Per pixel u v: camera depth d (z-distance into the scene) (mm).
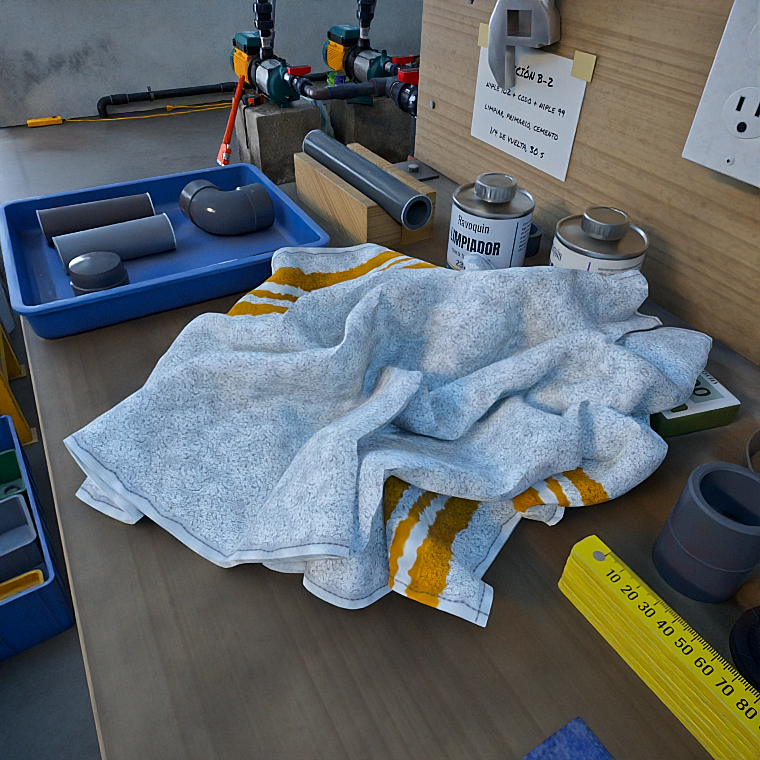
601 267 445
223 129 3479
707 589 303
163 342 472
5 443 1406
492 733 261
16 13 3160
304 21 3883
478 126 652
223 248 585
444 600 278
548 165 580
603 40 488
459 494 310
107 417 344
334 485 294
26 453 1514
